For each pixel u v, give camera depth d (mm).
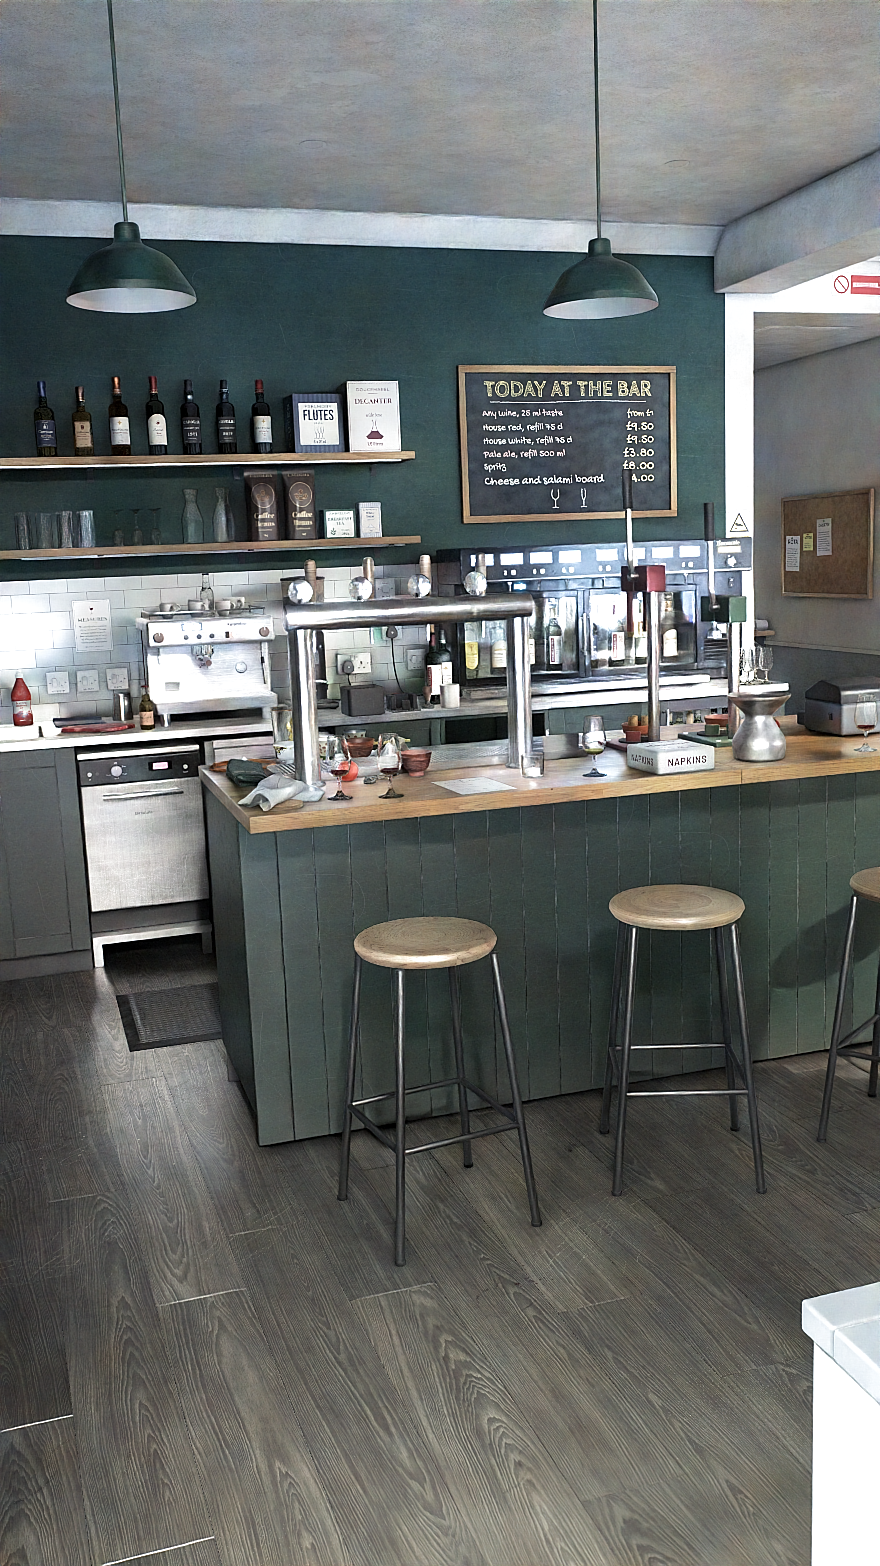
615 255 5933
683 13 3567
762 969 3863
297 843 3379
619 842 3658
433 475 5831
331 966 3457
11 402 5264
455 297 5742
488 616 3525
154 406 5234
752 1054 3897
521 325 5850
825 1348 1121
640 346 6034
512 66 3904
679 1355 2535
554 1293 2764
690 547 5791
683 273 6045
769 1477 2194
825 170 5139
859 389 7312
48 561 5396
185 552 5328
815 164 5051
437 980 3554
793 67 4007
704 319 6110
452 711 5334
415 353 5726
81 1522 2156
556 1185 3234
